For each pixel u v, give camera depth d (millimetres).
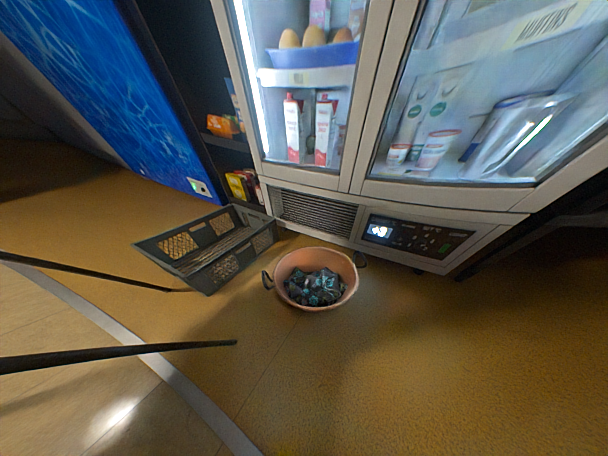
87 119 1265
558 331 594
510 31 384
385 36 390
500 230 494
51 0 803
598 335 590
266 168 715
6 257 432
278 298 684
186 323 612
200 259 848
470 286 718
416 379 486
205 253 893
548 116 451
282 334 577
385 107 432
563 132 487
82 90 1074
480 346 553
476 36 395
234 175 992
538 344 564
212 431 419
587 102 486
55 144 1932
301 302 567
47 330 613
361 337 567
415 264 683
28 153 1686
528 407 463
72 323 626
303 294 586
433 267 655
